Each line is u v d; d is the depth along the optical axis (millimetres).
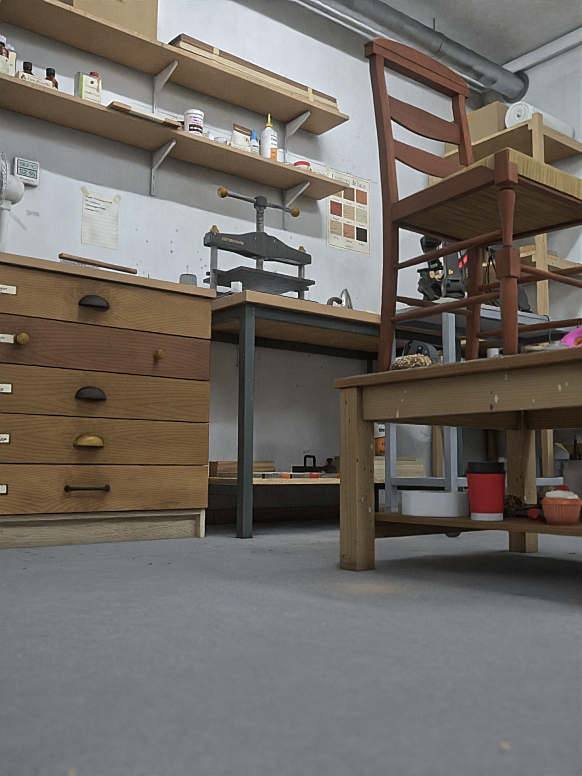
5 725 700
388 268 1877
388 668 907
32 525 2263
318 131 3681
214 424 3227
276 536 2655
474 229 1971
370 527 1796
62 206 2884
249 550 2198
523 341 3457
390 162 1910
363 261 3864
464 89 2190
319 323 2866
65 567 1802
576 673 890
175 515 2564
